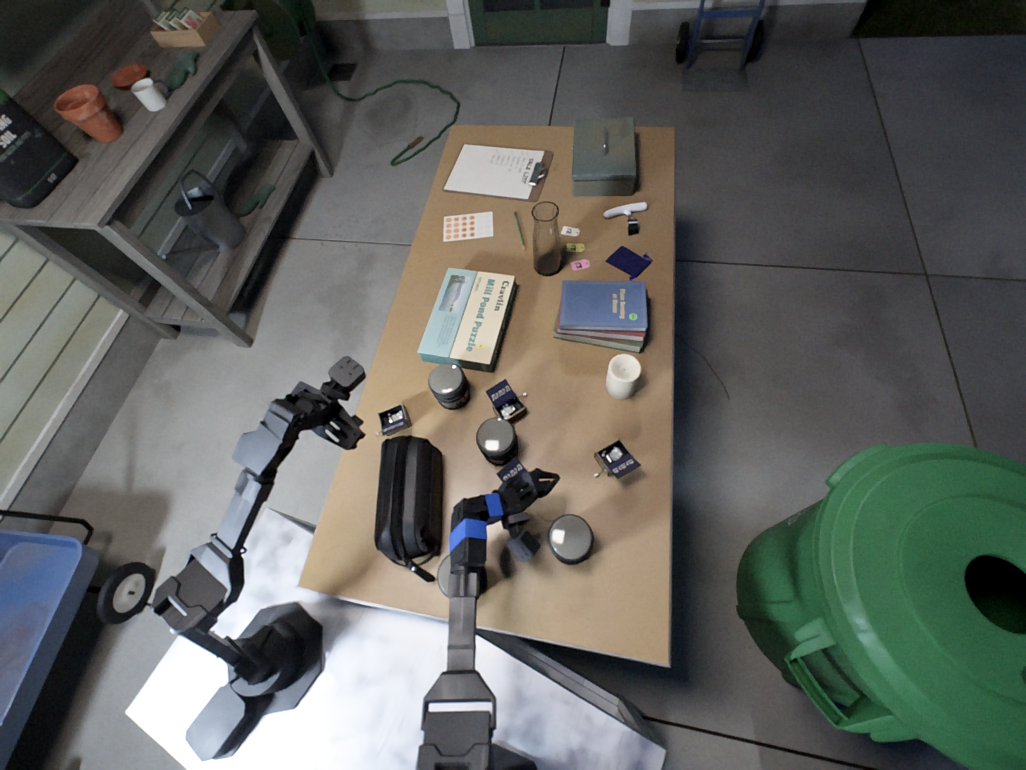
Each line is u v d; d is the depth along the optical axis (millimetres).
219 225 2142
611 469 998
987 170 2233
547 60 3054
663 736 1394
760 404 1829
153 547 1839
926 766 1299
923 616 849
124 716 1578
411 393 1190
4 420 1741
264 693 950
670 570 941
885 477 973
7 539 1617
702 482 1718
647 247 1321
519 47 3160
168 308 2121
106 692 1619
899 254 2073
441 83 3069
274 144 2603
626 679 1469
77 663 1673
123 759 1522
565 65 3006
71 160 1631
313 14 2680
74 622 1740
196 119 1841
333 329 2235
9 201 1543
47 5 1746
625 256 1311
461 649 694
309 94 3183
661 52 2955
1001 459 988
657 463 1038
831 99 2581
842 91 2601
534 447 1087
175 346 2296
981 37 2679
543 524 1005
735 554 1596
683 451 1778
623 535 977
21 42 1679
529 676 969
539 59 3069
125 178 1583
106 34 1911
